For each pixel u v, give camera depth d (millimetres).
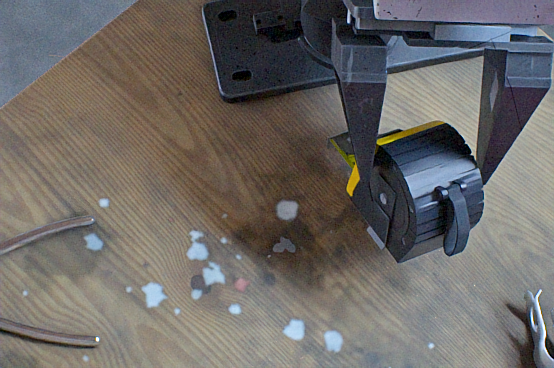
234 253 897
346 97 749
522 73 743
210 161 921
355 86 742
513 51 737
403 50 944
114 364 867
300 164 922
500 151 788
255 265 894
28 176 914
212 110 936
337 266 895
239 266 893
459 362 872
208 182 915
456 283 892
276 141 928
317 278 891
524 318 884
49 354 868
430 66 952
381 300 887
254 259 895
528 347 877
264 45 943
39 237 891
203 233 901
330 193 914
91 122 930
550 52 737
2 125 928
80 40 1947
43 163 918
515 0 676
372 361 871
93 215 898
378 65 739
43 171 916
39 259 891
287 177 918
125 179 915
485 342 877
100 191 911
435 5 678
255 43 944
